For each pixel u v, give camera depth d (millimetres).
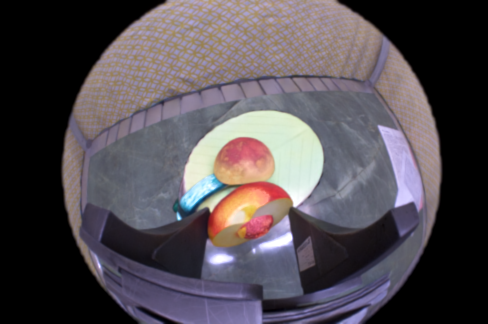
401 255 279
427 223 292
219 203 129
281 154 253
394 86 439
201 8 208
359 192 365
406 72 265
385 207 350
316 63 483
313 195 359
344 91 521
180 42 295
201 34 299
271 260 302
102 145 389
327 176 378
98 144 398
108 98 318
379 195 364
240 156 188
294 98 474
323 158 257
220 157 198
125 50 205
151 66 325
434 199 253
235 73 469
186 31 267
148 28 189
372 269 280
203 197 201
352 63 483
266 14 278
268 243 316
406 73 272
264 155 197
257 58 427
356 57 444
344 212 345
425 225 306
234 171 189
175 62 350
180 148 389
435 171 257
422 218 323
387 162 408
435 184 258
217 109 441
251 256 304
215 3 203
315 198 356
